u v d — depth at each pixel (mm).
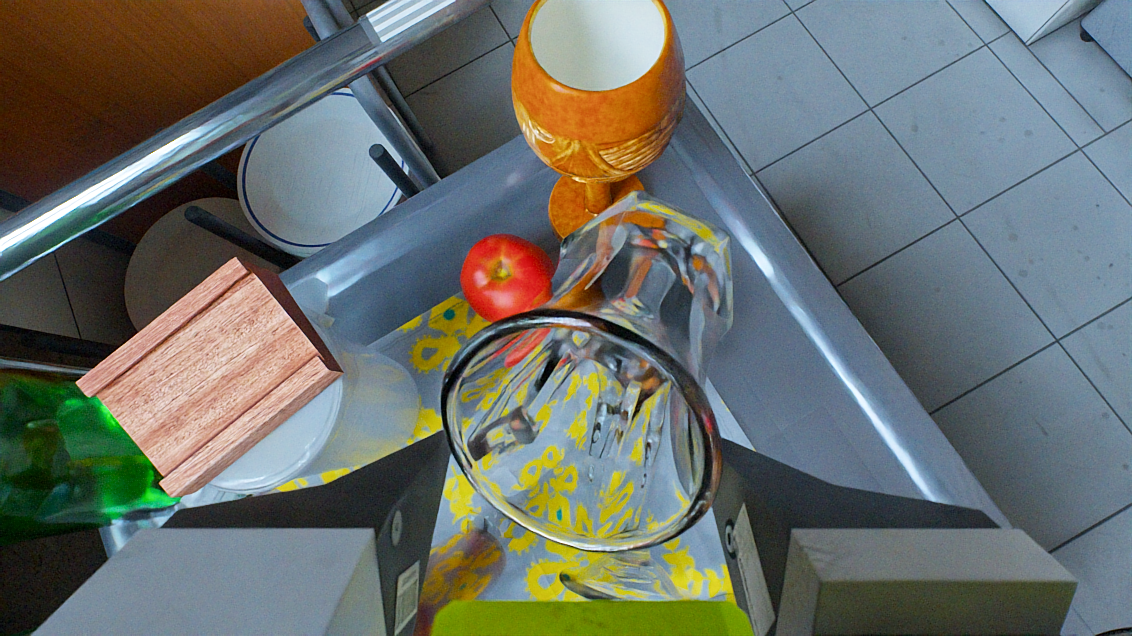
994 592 82
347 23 827
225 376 263
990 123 1237
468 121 1363
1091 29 1219
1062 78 1245
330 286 435
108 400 261
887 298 1173
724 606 63
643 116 249
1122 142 1200
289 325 264
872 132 1259
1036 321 1135
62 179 890
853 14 1329
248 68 881
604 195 383
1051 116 1230
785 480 115
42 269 885
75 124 822
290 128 887
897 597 83
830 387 384
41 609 637
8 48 696
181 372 262
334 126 886
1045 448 1081
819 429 379
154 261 959
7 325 777
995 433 1096
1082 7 1220
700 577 364
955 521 98
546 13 267
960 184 1213
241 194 858
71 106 796
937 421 1111
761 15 1352
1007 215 1188
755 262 408
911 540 90
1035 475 1072
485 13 1429
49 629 73
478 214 438
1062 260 1157
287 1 818
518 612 62
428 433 402
